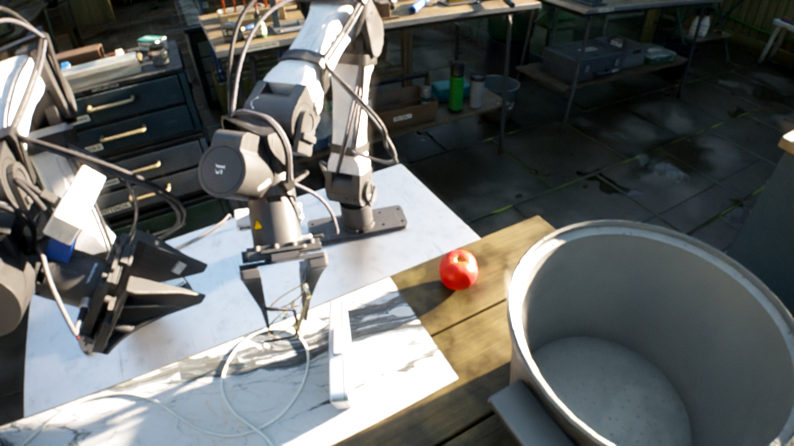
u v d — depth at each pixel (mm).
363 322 625
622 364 564
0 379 1306
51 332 643
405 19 1697
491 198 2182
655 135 2739
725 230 1999
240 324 674
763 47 4225
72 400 554
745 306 433
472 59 3793
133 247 420
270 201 487
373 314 636
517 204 2152
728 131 2827
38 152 501
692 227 2014
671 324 525
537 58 3556
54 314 672
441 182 2291
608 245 510
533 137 2686
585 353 579
